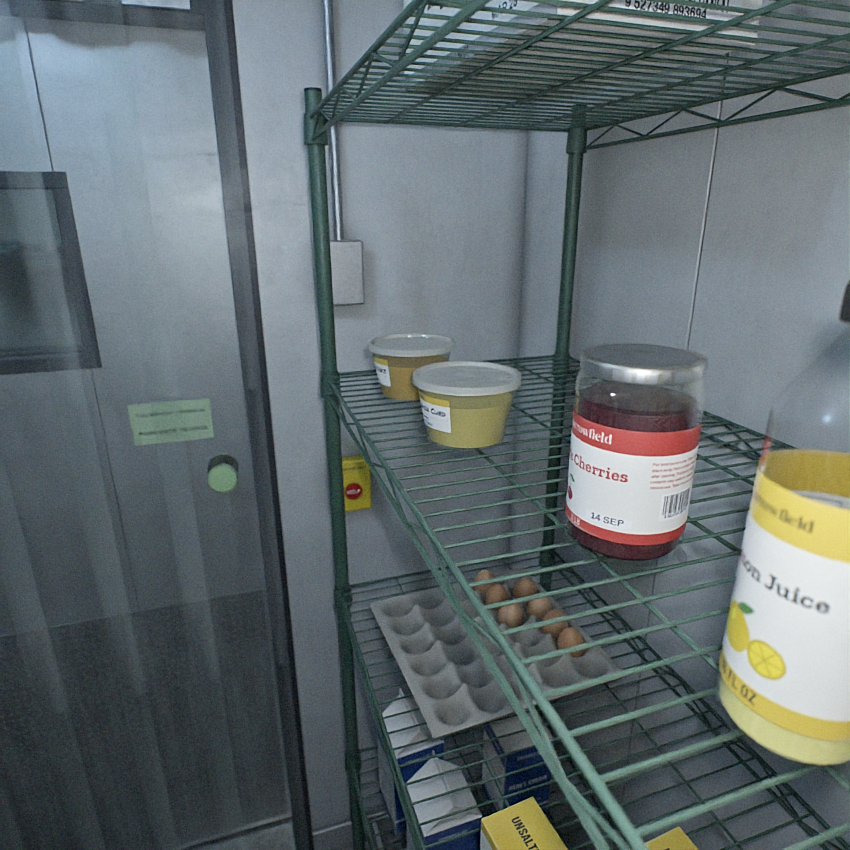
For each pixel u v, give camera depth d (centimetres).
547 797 110.0
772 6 38.6
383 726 80.6
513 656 35.0
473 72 57.0
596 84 63.6
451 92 69.0
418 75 60.2
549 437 69.5
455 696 81.9
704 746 29.0
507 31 47.9
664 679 92.5
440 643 90.4
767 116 64.6
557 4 39.2
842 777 27.6
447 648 91.1
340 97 70.7
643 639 97.0
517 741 102.7
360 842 131.9
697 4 39.4
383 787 112.0
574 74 59.8
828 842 67.1
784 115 63.0
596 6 38.5
